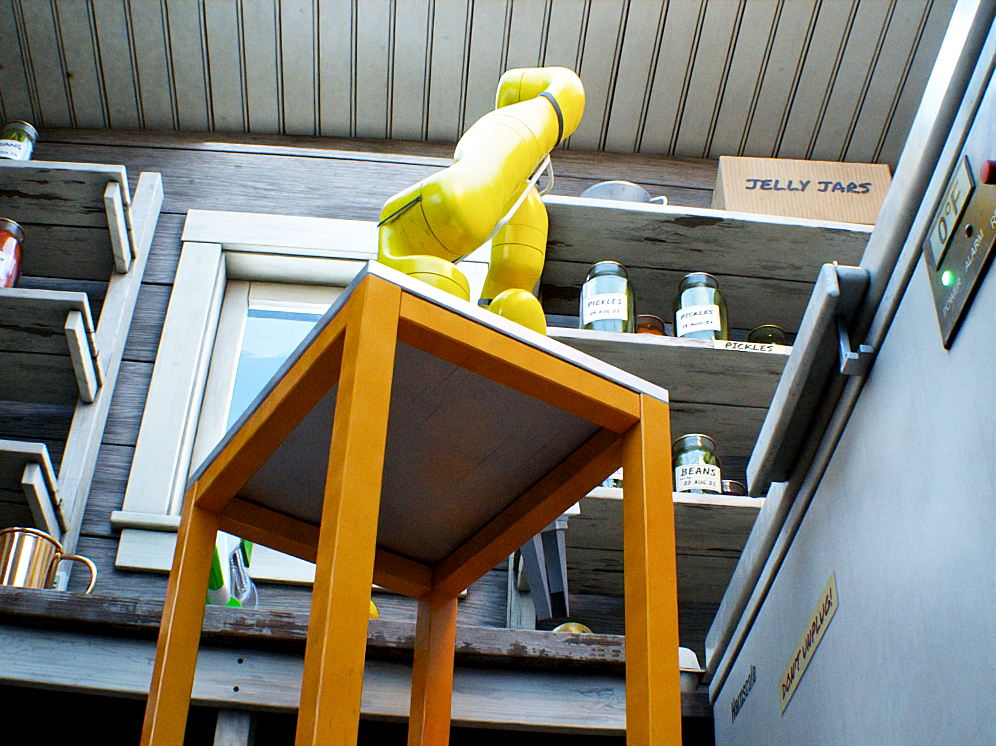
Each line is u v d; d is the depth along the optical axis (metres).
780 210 2.310
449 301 1.173
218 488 1.343
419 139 2.771
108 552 2.151
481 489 1.379
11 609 1.537
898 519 1.030
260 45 2.580
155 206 2.516
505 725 1.535
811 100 2.680
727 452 2.307
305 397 1.224
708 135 2.757
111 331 2.300
